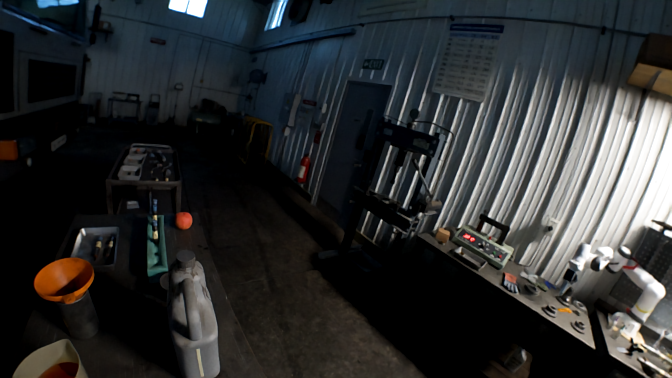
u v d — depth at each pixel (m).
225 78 6.726
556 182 1.551
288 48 4.882
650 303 0.789
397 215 2.192
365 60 3.117
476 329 1.751
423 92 2.477
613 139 1.193
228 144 6.315
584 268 1.344
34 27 1.036
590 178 1.332
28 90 1.163
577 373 0.961
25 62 1.043
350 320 1.845
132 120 4.984
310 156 4.070
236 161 5.041
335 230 3.372
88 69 4.003
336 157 3.589
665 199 0.912
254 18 6.386
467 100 2.125
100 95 4.489
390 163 2.845
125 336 0.427
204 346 0.389
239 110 7.245
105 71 4.338
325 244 2.928
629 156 1.100
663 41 0.697
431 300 1.902
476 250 1.648
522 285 1.365
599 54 1.191
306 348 1.465
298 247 2.683
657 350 0.675
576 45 1.316
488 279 1.345
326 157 3.743
